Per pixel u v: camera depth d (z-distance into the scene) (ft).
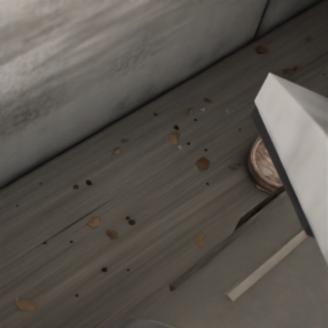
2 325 0.942
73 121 1.061
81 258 1.004
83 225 1.029
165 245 1.034
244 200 1.091
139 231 1.038
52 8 0.850
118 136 1.113
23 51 0.870
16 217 1.020
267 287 0.638
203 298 0.648
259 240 0.694
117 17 0.950
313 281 0.638
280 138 0.294
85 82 1.008
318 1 1.342
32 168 1.078
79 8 0.884
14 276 0.977
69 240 1.015
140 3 0.962
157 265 1.017
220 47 1.208
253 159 1.106
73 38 0.918
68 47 0.924
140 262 1.015
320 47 1.269
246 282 0.642
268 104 0.323
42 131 1.024
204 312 0.631
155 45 1.064
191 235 1.048
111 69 1.030
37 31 0.861
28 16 0.832
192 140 1.131
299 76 1.229
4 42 0.836
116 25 0.961
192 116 1.153
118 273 1.002
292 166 0.271
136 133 1.121
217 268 0.682
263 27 1.280
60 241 1.012
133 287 0.995
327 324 0.614
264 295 0.632
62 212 1.034
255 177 1.100
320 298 0.627
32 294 0.968
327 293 0.630
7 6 0.797
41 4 0.832
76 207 1.042
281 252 0.662
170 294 0.687
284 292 0.632
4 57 0.855
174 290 0.693
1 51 0.844
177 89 1.176
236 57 1.228
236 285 0.641
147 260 1.018
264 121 0.319
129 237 1.031
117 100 1.103
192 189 1.087
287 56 1.247
